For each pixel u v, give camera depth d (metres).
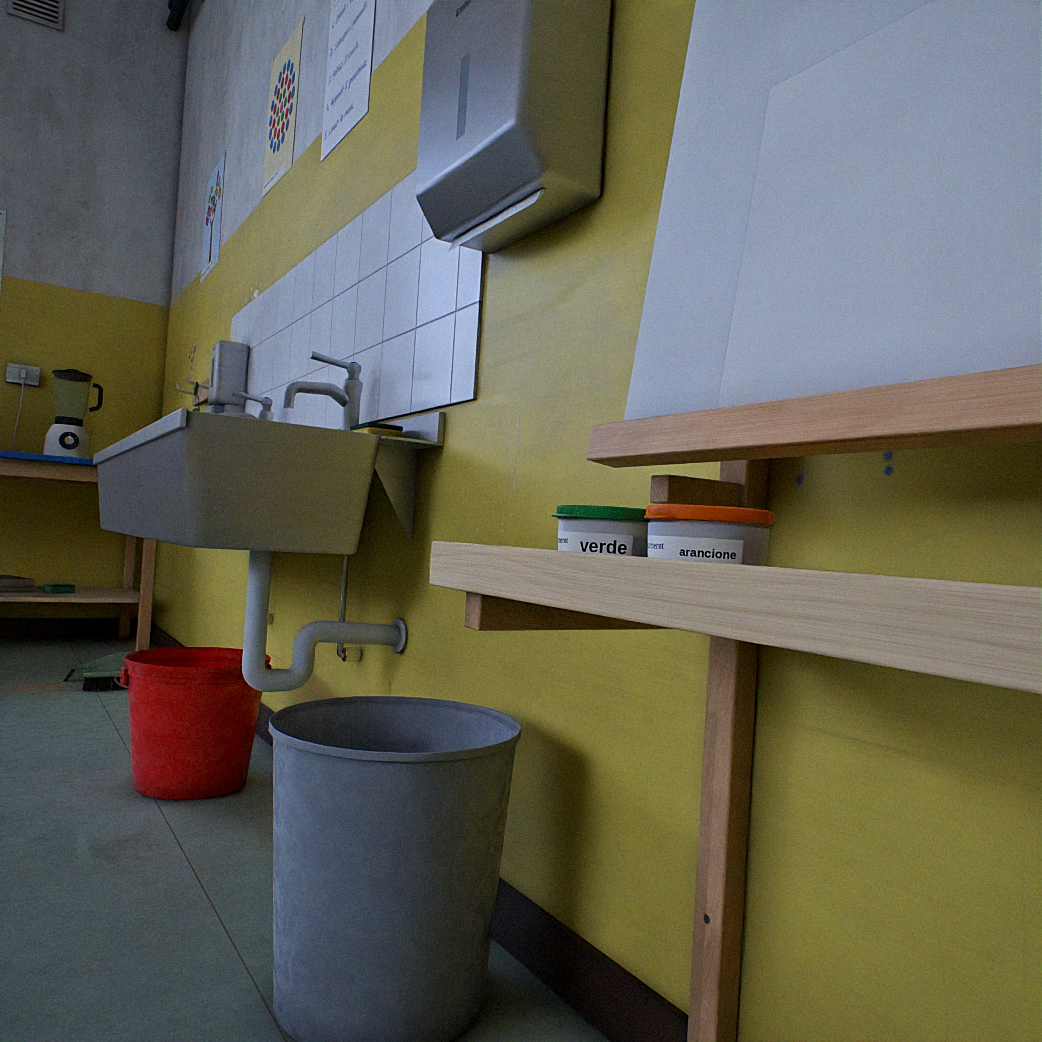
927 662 0.304
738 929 0.765
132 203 3.689
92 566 3.627
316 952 0.849
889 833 0.654
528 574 0.534
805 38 0.659
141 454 1.482
